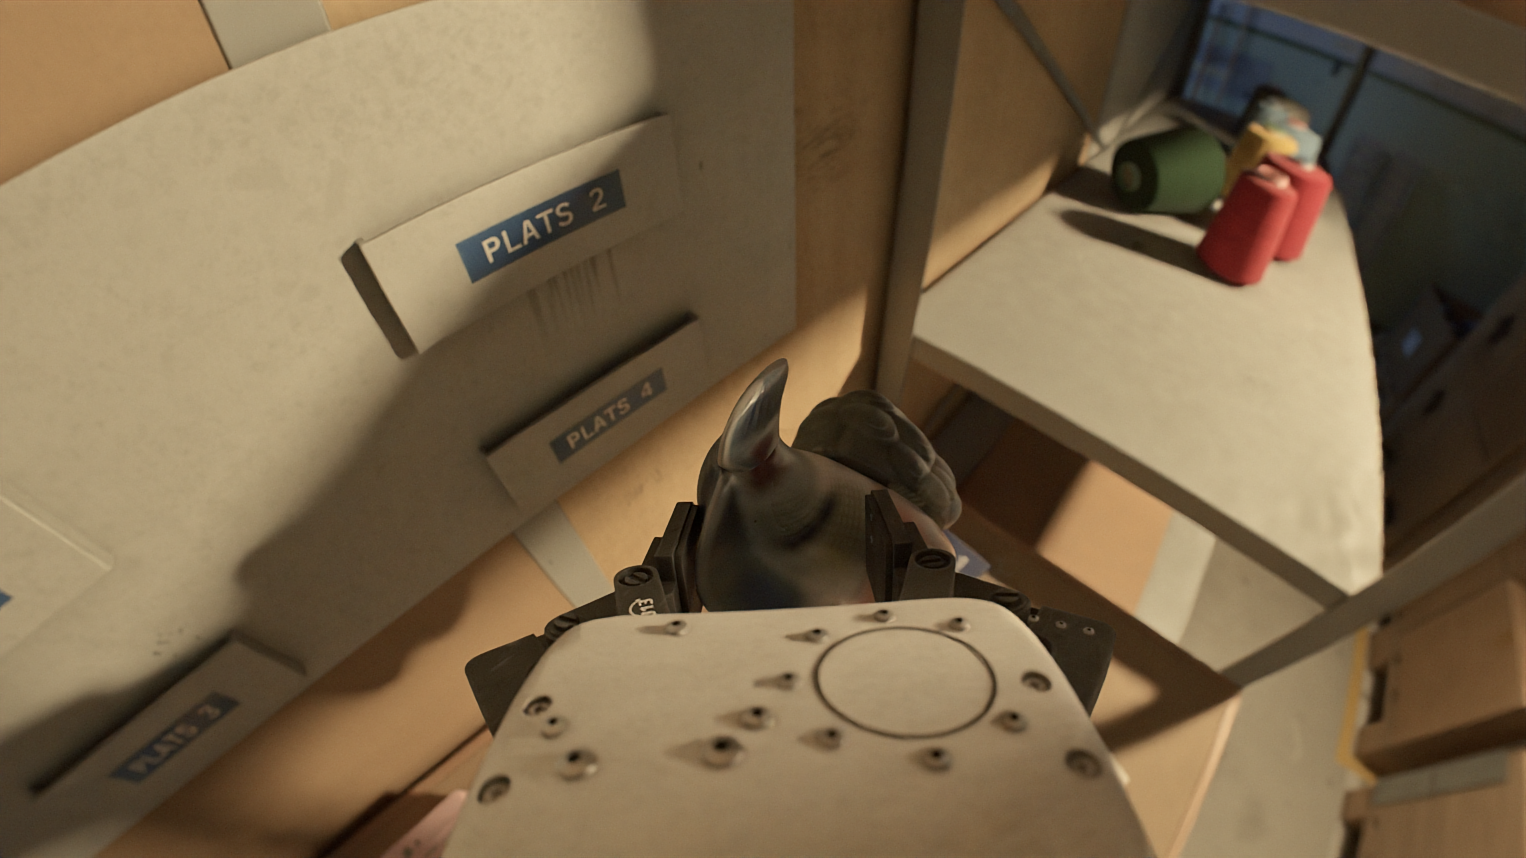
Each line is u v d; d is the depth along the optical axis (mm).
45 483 116
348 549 246
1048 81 645
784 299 440
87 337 116
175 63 108
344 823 339
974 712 71
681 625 99
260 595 211
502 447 288
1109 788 55
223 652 194
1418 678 884
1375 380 1930
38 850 130
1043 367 548
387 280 195
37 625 117
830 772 62
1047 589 508
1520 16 146
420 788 380
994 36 480
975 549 546
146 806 181
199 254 138
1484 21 130
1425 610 985
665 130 261
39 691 126
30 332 100
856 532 181
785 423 572
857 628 96
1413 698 864
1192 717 398
